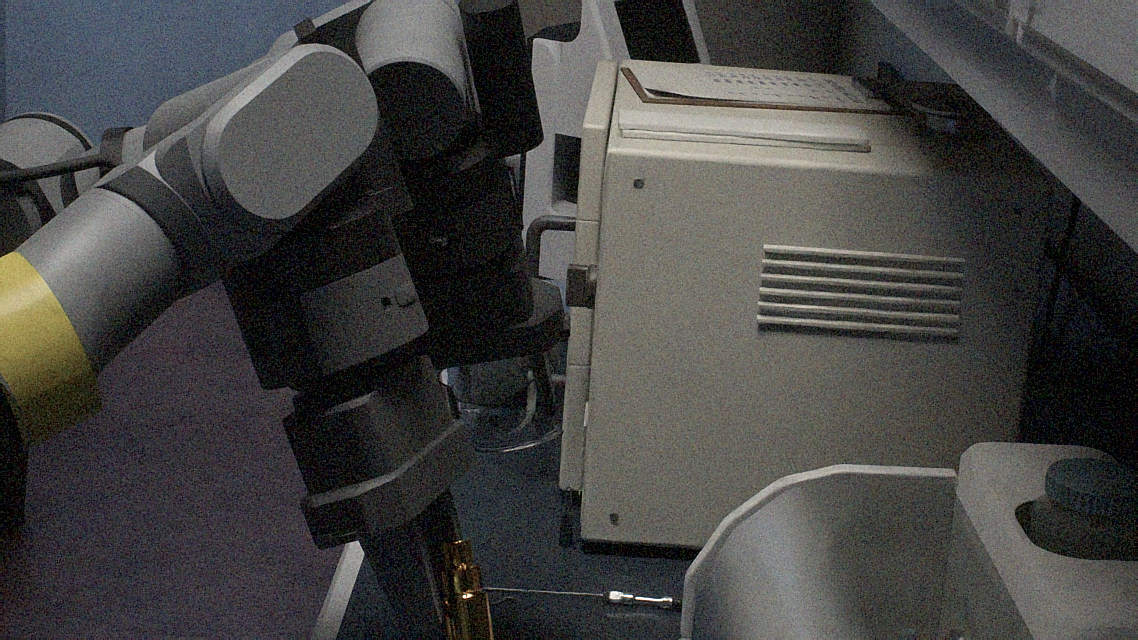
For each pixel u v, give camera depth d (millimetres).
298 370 848
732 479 1361
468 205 1048
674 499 1364
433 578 878
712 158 1306
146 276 781
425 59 976
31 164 1024
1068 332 1673
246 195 797
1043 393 1750
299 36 1058
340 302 846
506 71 1033
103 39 4982
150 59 4998
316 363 844
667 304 1330
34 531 3274
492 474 1520
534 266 1440
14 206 993
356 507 835
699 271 1324
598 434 1352
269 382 861
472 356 1112
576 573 1342
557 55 2064
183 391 4066
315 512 841
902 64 2873
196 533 3331
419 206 1039
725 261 1323
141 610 3010
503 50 1026
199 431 3835
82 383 739
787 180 1309
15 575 3092
